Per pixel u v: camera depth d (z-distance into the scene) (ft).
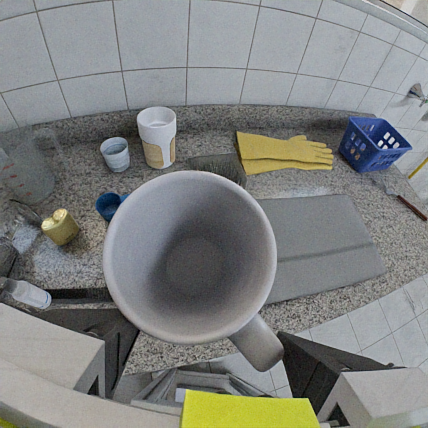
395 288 1.346
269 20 1.318
